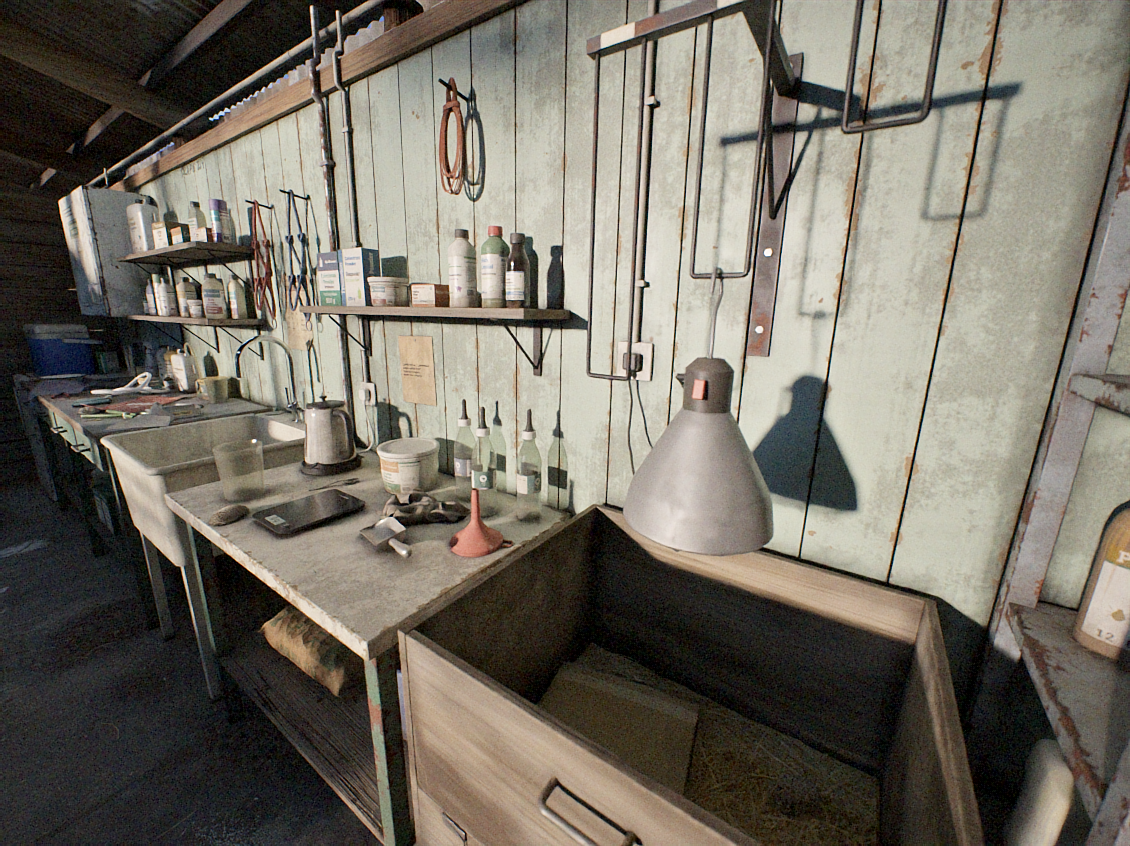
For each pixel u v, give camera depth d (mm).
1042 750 618
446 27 1120
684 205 901
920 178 687
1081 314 596
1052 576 682
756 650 932
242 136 1838
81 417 1838
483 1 1046
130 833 1114
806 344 818
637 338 991
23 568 2231
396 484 1276
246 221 1946
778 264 814
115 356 3144
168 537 1357
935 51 430
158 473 1276
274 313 1859
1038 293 637
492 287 1063
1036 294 638
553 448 1197
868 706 826
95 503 2451
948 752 489
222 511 1110
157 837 1106
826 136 745
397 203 1373
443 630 718
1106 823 374
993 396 685
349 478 1406
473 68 1123
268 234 1854
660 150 902
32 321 3165
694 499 569
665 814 434
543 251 1103
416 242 1356
